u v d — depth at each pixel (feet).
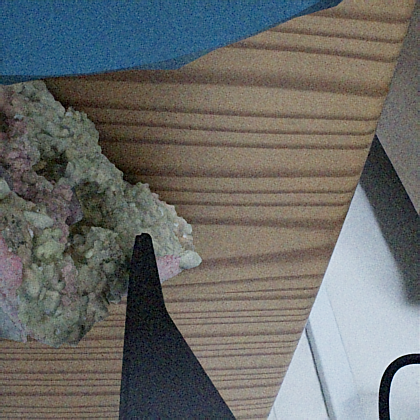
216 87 0.477
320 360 1.146
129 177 0.530
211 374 0.777
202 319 0.688
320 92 0.492
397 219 1.535
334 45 0.462
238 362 0.765
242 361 0.764
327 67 0.476
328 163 0.548
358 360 1.196
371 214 1.537
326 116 0.510
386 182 1.645
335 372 1.124
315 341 1.179
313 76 0.480
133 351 0.314
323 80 0.484
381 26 0.453
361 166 0.559
